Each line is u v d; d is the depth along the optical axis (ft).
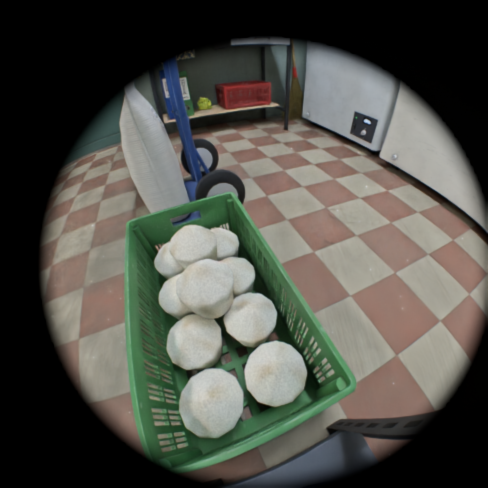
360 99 3.630
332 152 4.211
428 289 1.971
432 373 1.447
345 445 0.961
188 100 4.216
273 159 3.951
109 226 2.700
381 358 1.561
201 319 1.405
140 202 3.061
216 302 1.227
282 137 4.823
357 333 1.707
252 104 4.881
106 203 3.104
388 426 0.638
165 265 1.749
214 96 5.138
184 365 1.258
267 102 4.986
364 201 2.994
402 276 2.086
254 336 1.371
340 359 0.972
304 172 3.579
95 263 2.251
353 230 2.560
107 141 4.969
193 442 1.183
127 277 1.308
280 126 5.460
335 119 4.469
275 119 5.979
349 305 1.882
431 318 1.763
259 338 1.375
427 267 2.160
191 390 1.099
